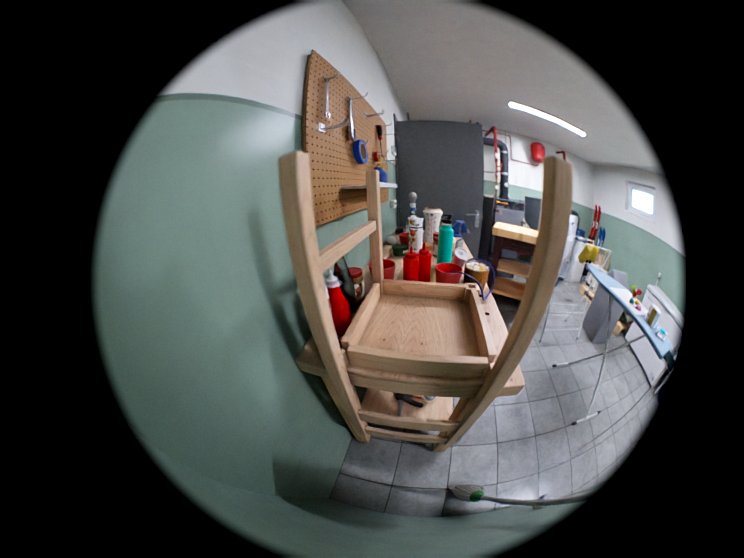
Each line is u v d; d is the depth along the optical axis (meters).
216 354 0.222
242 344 0.288
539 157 1.891
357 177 0.736
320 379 0.593
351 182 0.686
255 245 0.319
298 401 0.454
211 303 0.222
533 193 2.425
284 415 0.381
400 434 0.521
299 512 0.165
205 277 0.209
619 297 0.517
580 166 1.782
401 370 0.390
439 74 0.930
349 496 0.516
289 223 0.228
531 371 1.175
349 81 0.494
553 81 0.387
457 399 1.103
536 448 0.591
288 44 0.131
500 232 1.712
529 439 0.675
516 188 2.487
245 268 0.299
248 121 0.202
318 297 0.279
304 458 0.417
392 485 0.596
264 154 0.281
